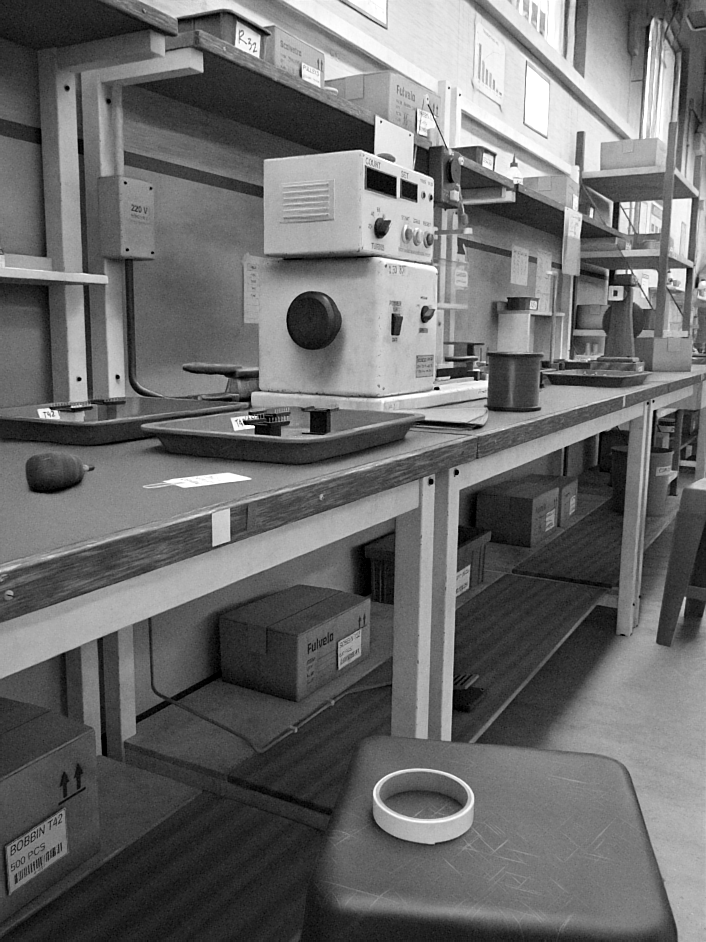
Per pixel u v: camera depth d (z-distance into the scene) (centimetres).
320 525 90.0
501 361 147.2
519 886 63.7
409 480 95.4
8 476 78.2
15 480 76.3
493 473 135.9
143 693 171.5
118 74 137.6
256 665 180.2
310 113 169.7
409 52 246.3
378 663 197.5
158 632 173.7
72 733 119.8
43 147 135.3
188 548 62.8
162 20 121.5
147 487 73.2
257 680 180.6
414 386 147.0
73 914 111.8
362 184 128.0
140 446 98.9
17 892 111.7
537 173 356.1
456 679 179.1
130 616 66.0
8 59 131.2
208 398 154.4
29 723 122.1
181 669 181.3
